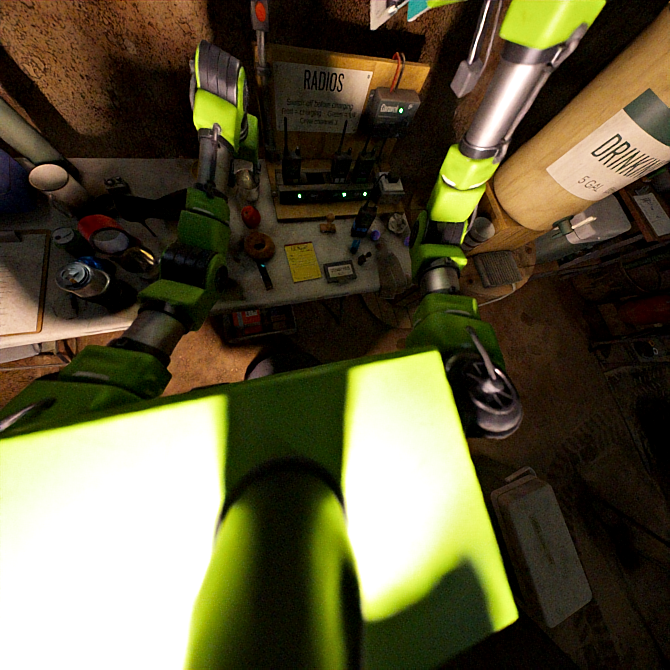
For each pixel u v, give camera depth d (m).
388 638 0.110
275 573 0.055
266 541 0.066
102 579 0.095
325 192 0.686
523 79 0.201
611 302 1.875
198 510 0.107
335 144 0.726
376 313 1.470
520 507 1.002
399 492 0.127
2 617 0.087
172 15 0.708
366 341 1.453
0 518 0.093
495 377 0.193
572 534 1.419
